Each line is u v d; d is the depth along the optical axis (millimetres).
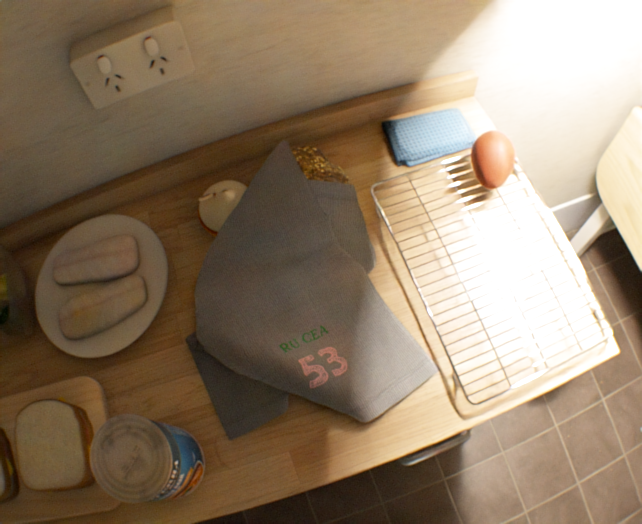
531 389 535
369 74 626
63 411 505
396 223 606
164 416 546
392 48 592
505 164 577
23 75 424
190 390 557
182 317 593
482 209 630
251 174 669
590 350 547
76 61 408
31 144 512
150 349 579
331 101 652
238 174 670
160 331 588
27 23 373
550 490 1251
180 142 620
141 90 476
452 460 1314
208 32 479
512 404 530
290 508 1286
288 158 587
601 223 1261
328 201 611
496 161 576
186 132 608
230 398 545
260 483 512
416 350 559
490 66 681
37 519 482
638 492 1211
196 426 540
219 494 508
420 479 1299
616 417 1316
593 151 1077
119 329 579
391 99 658
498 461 1302
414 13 545
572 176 1173
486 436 1334
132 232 628
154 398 555
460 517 1246
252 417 532
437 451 618
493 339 562
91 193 621
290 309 559
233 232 570
